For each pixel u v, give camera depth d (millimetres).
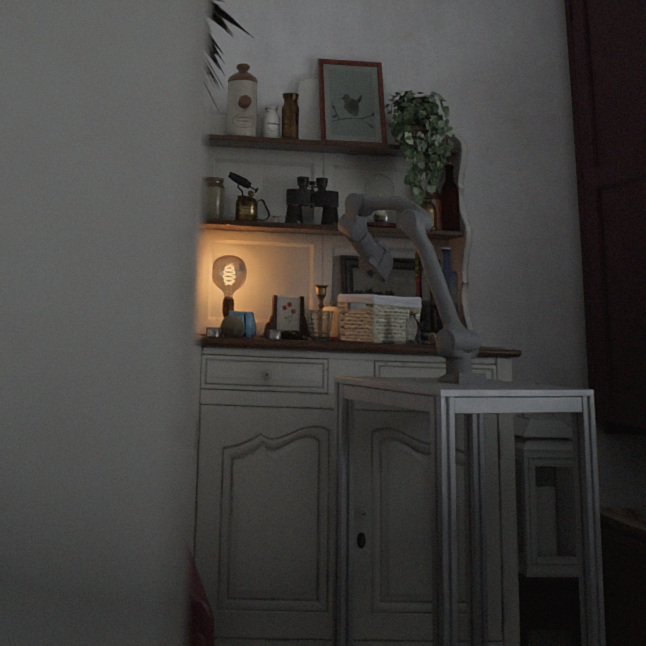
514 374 3166
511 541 2621
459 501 2646
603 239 3165
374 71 3380
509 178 3349
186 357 295
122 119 127
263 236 3194
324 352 2730
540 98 3439
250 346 2704
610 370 3053
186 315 299
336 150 3238
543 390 2233
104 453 116
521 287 3247
